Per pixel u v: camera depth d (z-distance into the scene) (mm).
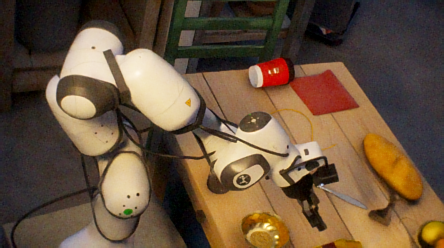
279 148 1694
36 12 3088
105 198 1722
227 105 2338
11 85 3105
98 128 1644
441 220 2173
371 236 2072
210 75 2426
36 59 3192
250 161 1681
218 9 3345
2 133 3098
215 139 1760
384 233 2090
